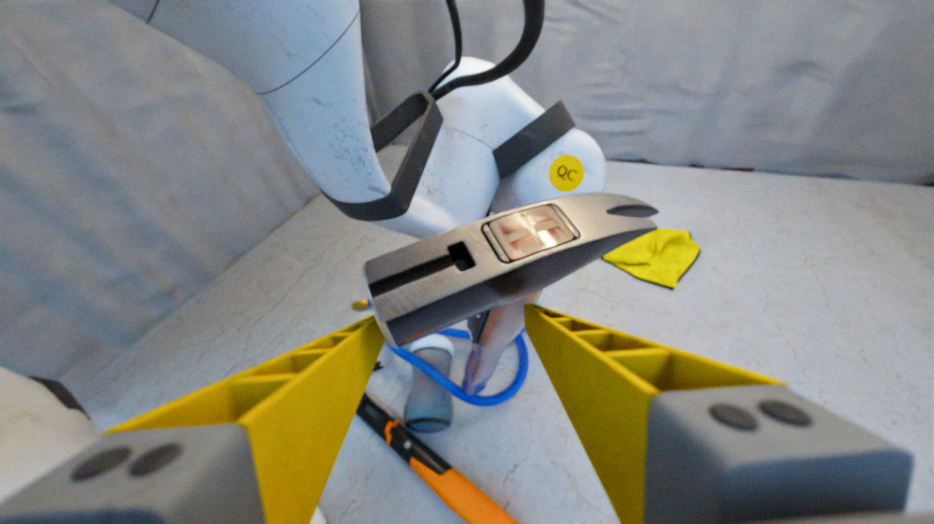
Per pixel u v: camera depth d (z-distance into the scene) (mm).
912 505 320
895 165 712
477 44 863
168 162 586
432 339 445
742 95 730
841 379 419
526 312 113
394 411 441
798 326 482
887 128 685
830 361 438
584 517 338
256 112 718
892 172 721
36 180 439
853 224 639
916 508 318
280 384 56
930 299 495
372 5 877
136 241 566
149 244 583
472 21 828
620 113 841
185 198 628
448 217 206
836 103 680
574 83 837
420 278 89
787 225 655
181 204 622
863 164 741
